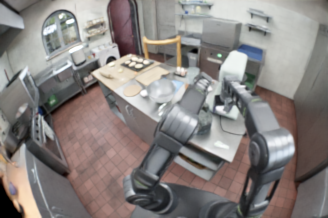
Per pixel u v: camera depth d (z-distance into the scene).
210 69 2.700
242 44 2.485
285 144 0.175
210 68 2.687
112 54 2.932
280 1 1.567
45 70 1.808
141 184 0.287
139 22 3.868
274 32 2.009
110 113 2.133
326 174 0.434
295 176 0.925
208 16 2.485
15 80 0.589
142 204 0.302
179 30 3.411
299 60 1.896
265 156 0.178
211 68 2.672
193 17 2.953
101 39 2.996
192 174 1.330
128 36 2.871
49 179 0.518
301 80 1.973
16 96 0.630
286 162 0.170
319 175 0.543
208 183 1.221
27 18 0.857
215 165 1.001
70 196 0.640
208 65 2.678
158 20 3.853
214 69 2.640
